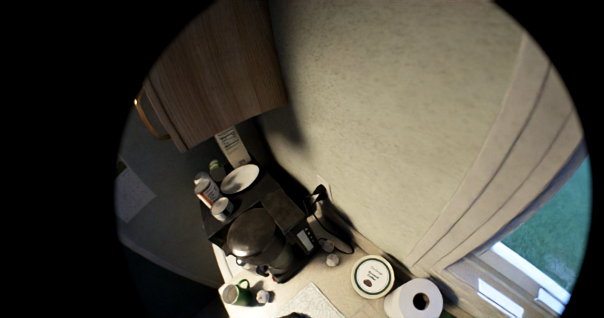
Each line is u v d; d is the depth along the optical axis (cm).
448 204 20.7
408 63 14.5
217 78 21.9
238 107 29.1
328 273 55.3
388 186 30.9
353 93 22.9
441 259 30.3
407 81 16.1
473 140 14.9
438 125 17.0
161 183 50.4
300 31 20.2
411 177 25.2
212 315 99.1
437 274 34.1
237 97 27.6
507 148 11.2
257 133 84.4
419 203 27.3
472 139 14.9
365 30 14.5
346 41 17.2
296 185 85.3
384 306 45.4
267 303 46.6
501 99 10.2
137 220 42.2
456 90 13.0
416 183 25.2
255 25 20.1
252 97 30.3
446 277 32.6
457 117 14.8
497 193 14.7
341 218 61.9
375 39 14.7
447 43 10.4
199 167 65.7
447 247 26.4
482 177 14.9
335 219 63.5
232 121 29.8
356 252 60.9
